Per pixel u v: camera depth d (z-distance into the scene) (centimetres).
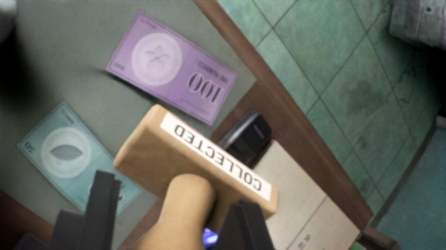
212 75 42.5
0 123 31.7
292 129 51.9
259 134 46.8
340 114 173.9
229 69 43.6
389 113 196.7
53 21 32.1
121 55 36.6
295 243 58.2
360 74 174.4
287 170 52.4
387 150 205.5
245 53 44.5
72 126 35.7
